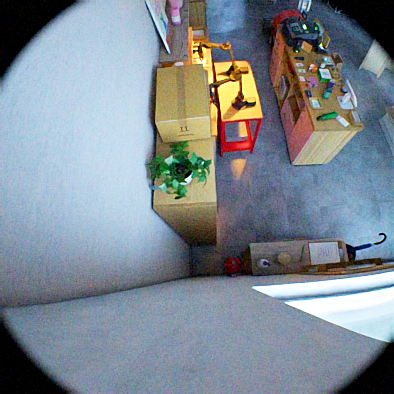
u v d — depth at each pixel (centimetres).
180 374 11.1
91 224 54.2
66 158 45.1
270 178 293.6
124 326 22.3
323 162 282.7
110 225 64.8
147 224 101.6
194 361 13.0
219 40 404.6
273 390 8.8
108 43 64.9
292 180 290.4
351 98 210.6
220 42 402.0
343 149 301.8
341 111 216.1
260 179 294.1
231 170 301.8
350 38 396.8
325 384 8.4
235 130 294.6
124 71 79.6
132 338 18.0
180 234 183.3
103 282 57.8
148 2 106.5
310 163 285.0
